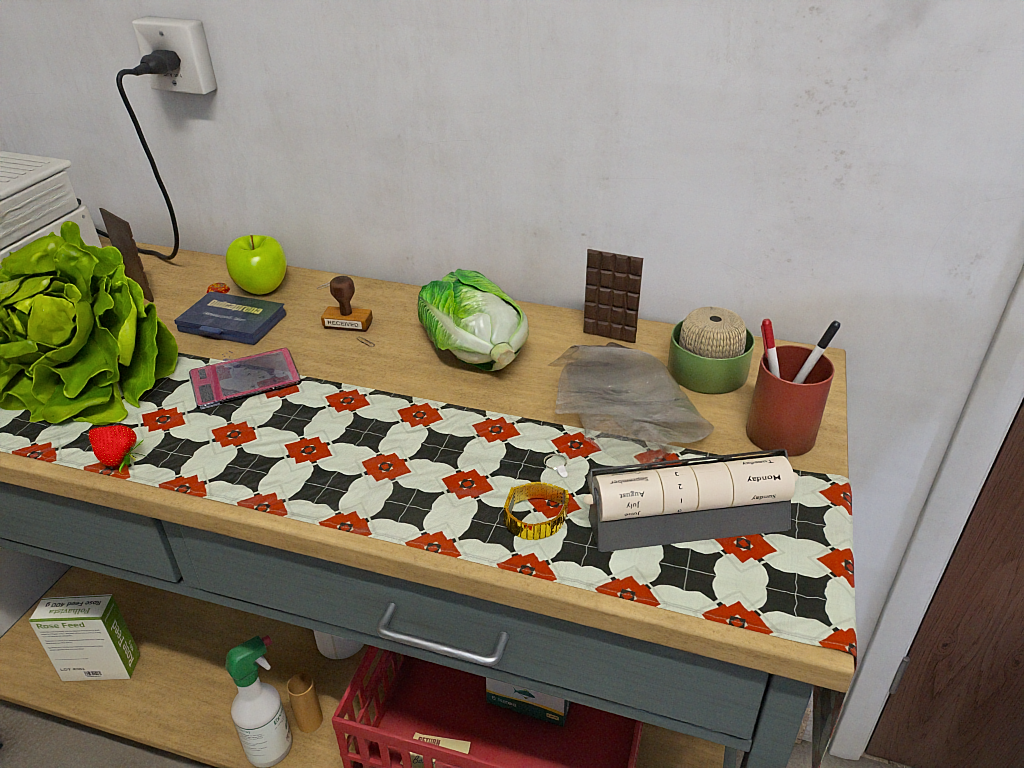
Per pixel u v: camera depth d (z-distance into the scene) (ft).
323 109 3.501
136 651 4.733
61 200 3.697
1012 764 4.524
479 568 2.419
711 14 2.828
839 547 2.454
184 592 3.103
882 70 2.770
